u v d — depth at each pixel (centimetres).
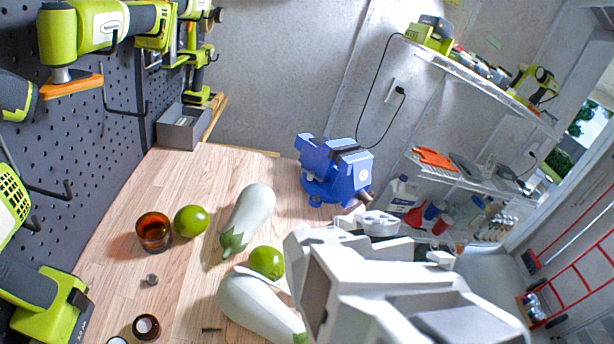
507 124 103.8
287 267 12.4
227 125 104.9
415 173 125.3
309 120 104.6
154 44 35.2
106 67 31.0
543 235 173.0
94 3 17.0
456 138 110.5
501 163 121.6
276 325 29.2
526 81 85.9
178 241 40.8
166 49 37.3
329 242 11.4
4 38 12.0
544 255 166.6
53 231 24.7
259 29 79.3
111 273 31.8
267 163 65.9
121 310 28.2
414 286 7.1
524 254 187.9
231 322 32.7
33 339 16.4
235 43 82.2
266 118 103.4
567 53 73.4
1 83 11.0
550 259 156.4
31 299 15.6
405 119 104.2
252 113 101.6
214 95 88.6
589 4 47.7
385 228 12.2
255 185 46.7
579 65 75.9
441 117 103.0
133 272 33.5
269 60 87.2
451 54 68.5
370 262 8.6
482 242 133.4
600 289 103.8
